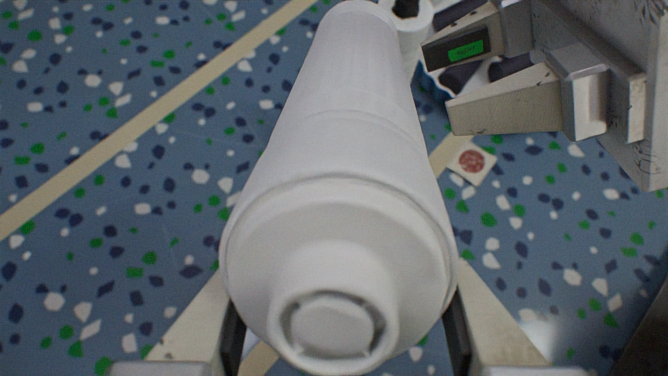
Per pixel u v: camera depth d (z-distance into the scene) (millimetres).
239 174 646
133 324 558
